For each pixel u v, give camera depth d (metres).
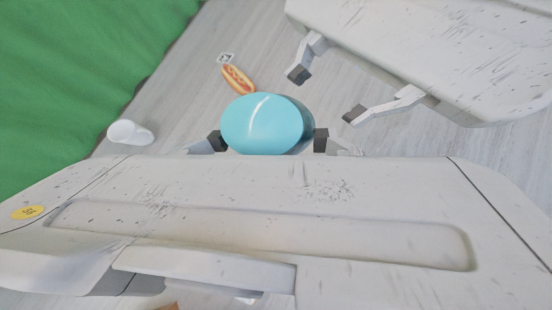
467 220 0.052
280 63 0.542
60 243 0.055
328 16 0.133
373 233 0.054
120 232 0.064
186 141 0.519
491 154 0.371
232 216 0.064
